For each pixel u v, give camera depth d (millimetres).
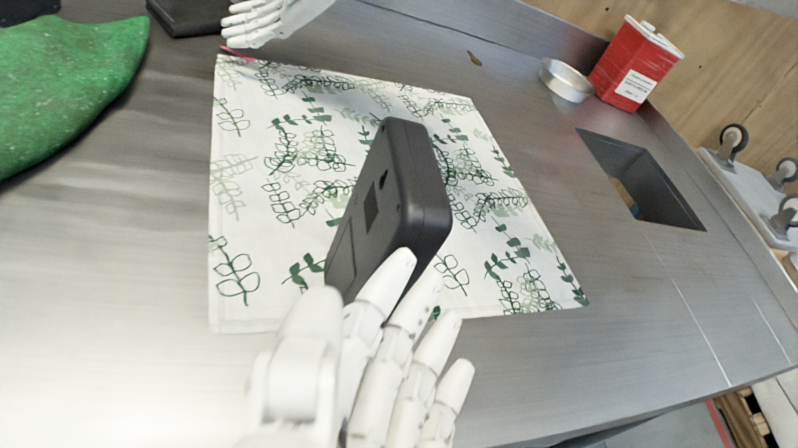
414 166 199
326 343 79
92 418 202
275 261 315
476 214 441
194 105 396
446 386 176
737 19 877
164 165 335
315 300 92
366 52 600
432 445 158
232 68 457
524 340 353
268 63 488
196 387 237
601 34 878
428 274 179
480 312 355
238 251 308
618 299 438
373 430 131
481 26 811
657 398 363
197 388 237
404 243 187
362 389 145
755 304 565
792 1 146
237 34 429
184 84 411
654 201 768
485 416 293
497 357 332
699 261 573
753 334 506
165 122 367
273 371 68
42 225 260
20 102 276
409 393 157
